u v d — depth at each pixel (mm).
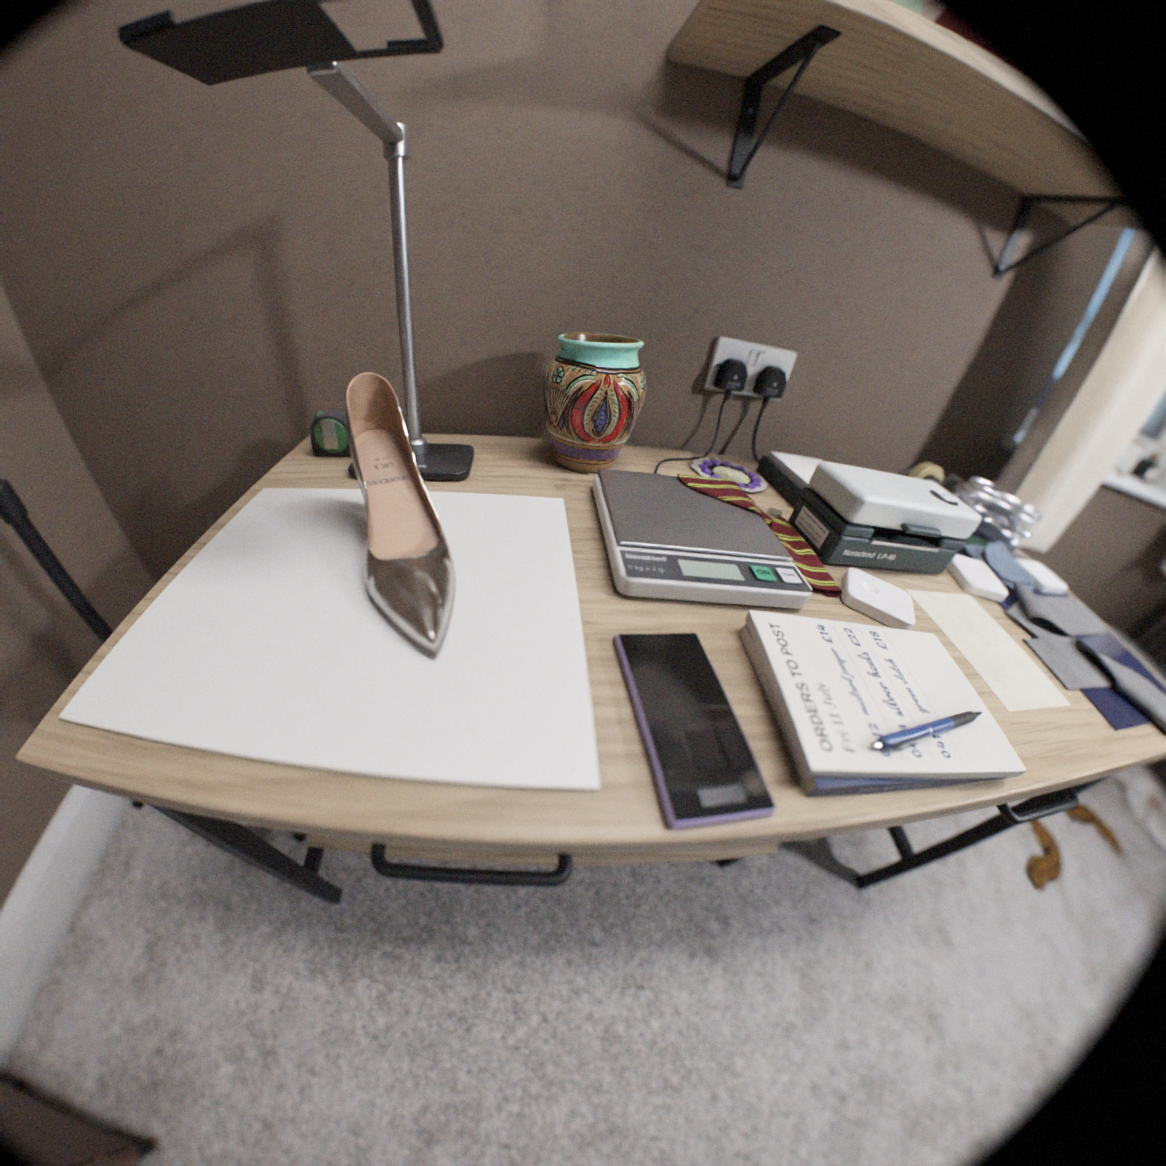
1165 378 333
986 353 492
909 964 596
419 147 402
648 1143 437
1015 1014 462
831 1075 476
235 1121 425
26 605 604
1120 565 759
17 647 586
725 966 651
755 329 538
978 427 583
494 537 423
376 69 335
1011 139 227
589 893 772
